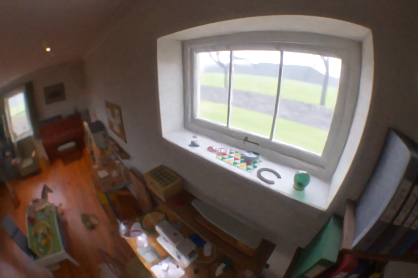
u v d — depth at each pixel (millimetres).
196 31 807
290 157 839
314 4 331
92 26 1227
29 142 2831
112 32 1436
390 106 253
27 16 307
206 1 612
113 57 1602
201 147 1082
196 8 664
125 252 1663
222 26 690
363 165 378
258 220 819
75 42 1616
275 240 766
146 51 1078
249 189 803
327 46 527
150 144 1476
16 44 534
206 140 1185
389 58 196
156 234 1338
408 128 187
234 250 768
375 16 158
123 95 1638
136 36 1122
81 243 1593
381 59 230
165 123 1241
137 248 1165
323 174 710
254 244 695
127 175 2265
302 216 613
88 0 653
